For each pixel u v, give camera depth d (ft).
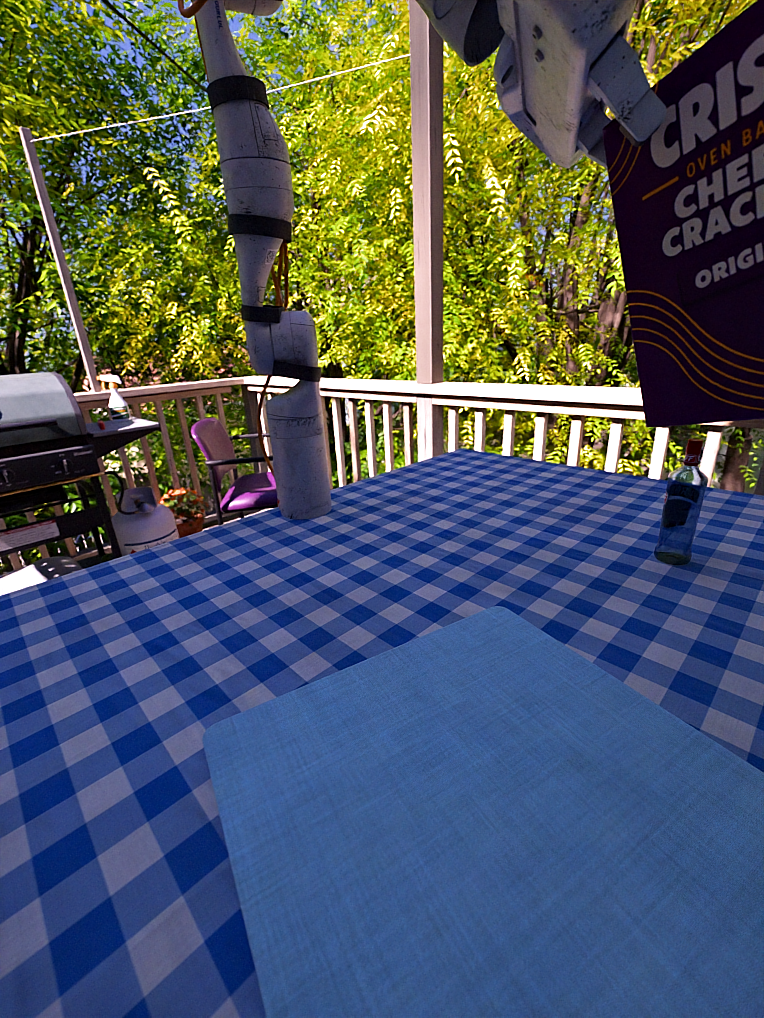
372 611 1.615
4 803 0.986
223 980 0.691
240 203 1.901
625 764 0.988
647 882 0.776
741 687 1.192
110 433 6.517
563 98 0.917
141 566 2.052
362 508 2.622
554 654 1.337
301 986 0.673
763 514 2.250
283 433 2.332
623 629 1.447
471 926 0.731
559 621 1.504
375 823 0.895
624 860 0.810
